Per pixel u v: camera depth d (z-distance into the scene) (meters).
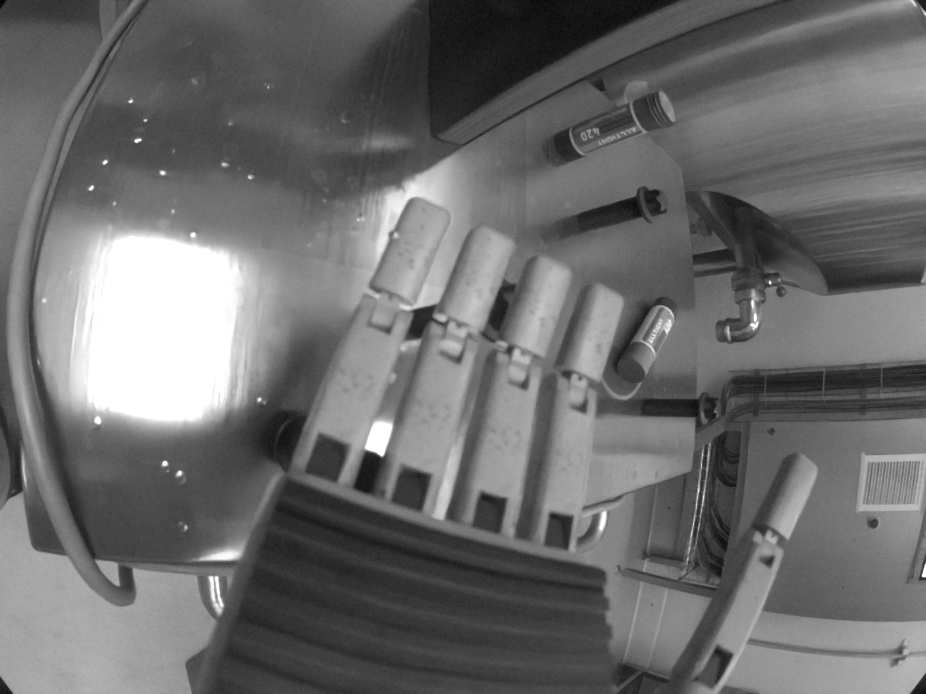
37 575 0.501
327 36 0.187
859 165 0.522
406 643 0.058
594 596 0.078
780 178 0.675
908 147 0.406
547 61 0.159
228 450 0.154
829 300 1.523
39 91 0.526
